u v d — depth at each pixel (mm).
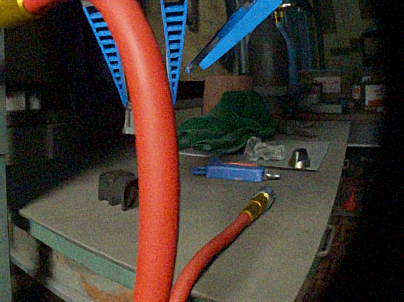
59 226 353
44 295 905
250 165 452
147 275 97
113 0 117
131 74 109
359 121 1141
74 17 735
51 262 487
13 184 539
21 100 964
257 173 401
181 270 222
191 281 190
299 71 1903
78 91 701
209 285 188
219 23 1210
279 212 279
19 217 458
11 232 853
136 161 659
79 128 973
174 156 100
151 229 99
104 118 1030
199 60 331
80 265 425
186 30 1057
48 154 916
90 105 753
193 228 300
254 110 750
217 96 831
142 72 106
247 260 206
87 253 330
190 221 320
